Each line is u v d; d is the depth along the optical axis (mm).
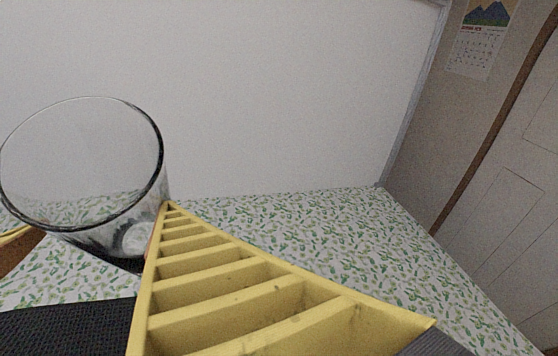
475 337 406
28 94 412
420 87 682
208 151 630
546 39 753
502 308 933
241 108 589
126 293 418
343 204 781
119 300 399
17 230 61
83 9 370
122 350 325
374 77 642
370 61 610
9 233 58
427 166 1436
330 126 697
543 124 791
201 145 614
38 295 362
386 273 550
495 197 1013
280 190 787
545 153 793
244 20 475
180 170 638
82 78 437
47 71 403
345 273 540
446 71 1245
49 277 399
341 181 846
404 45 608
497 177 1003
